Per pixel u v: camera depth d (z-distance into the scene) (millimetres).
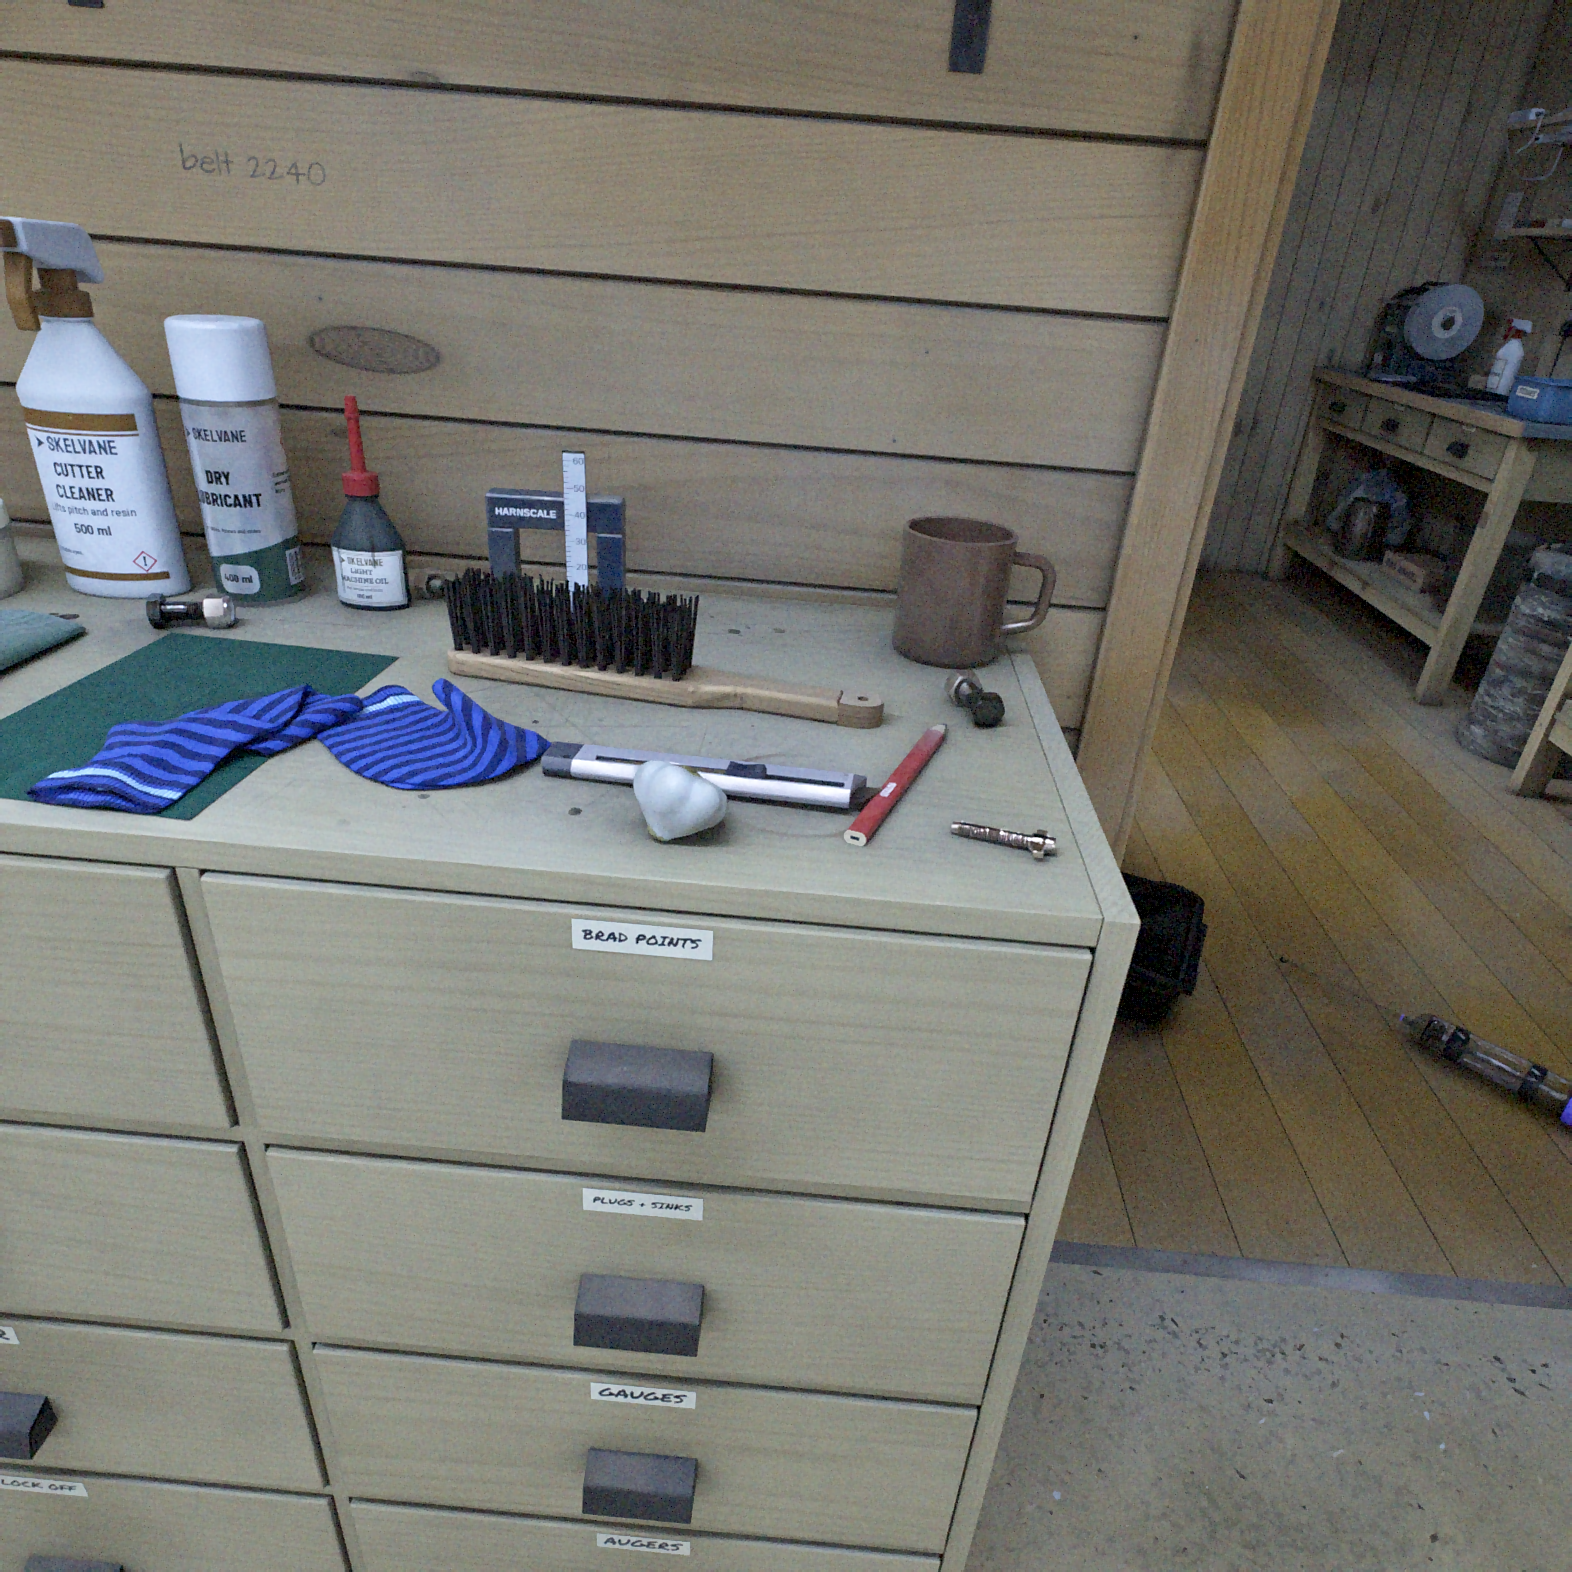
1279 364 4249
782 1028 540
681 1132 579
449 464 873
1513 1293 1398
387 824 534
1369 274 4082
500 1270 642
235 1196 624
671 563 903
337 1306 668
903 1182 588
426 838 525
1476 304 3742
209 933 538
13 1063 582
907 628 786
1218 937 2099
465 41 734
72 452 746
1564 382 3049
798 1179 591
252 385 739
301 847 510
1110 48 716
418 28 732
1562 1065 1822
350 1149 607
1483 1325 1354
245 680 679
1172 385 800
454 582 820
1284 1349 1304
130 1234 646
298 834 520
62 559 799
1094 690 920
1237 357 799
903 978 521
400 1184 611
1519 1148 1638
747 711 691
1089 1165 1547
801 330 810
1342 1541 1110
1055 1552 1082
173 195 790
